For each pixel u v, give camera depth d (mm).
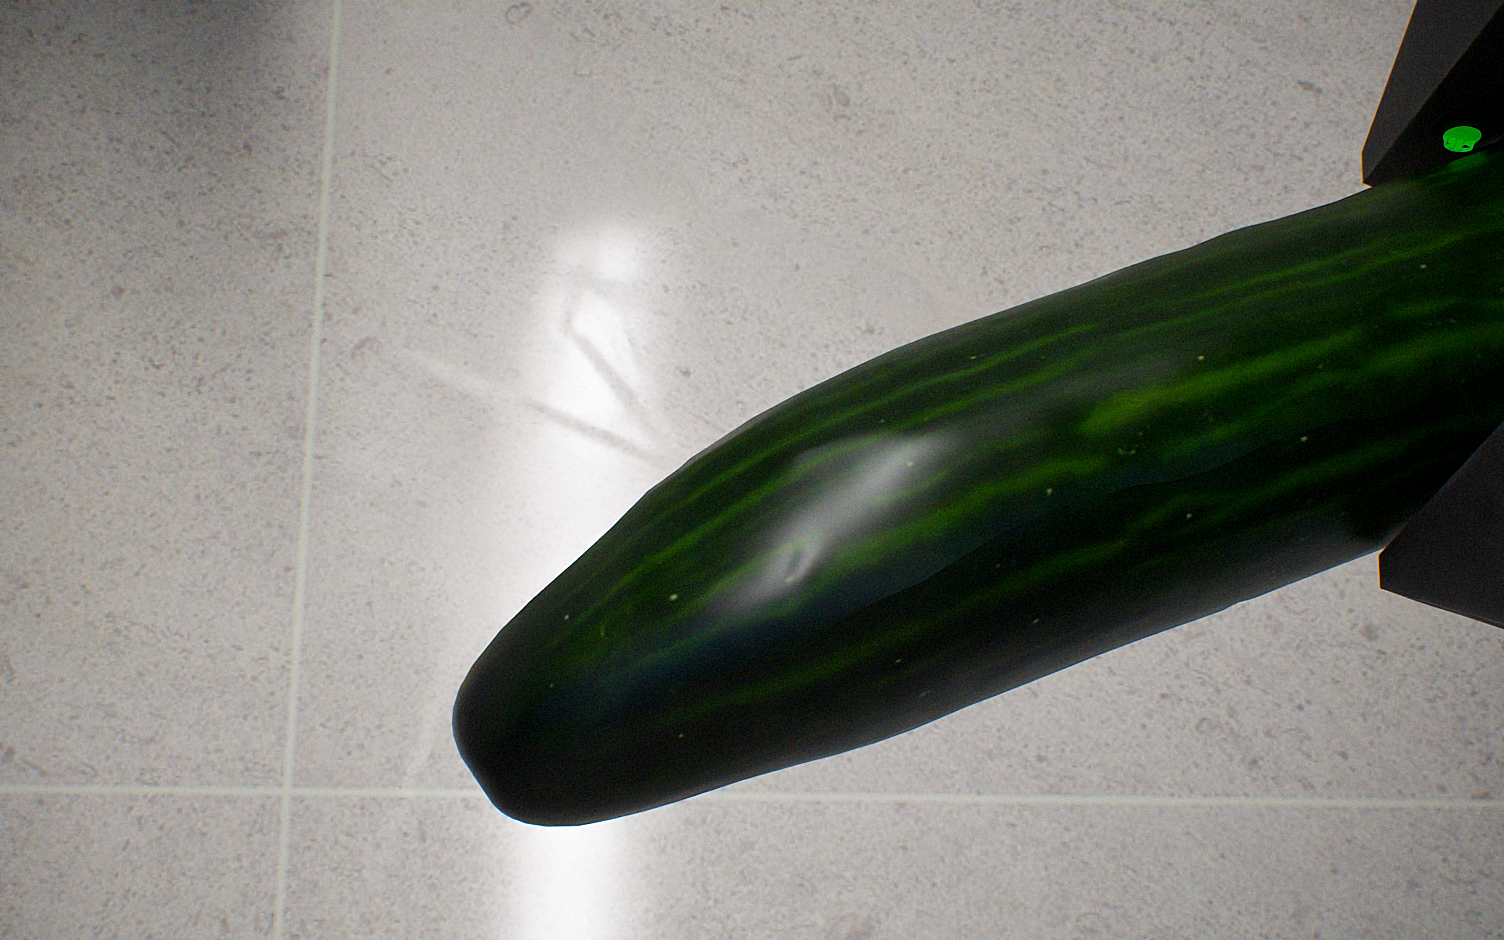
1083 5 815
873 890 741
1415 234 455
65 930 739
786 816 747
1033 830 745
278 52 812
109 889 742
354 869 743
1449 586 440
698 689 432
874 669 434
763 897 741
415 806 748
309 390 782
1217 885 741
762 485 435
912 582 431
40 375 784
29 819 748
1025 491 433
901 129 804
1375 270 450
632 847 745
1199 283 451
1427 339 446
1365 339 444
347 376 784
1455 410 447
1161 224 795
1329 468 444
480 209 798
